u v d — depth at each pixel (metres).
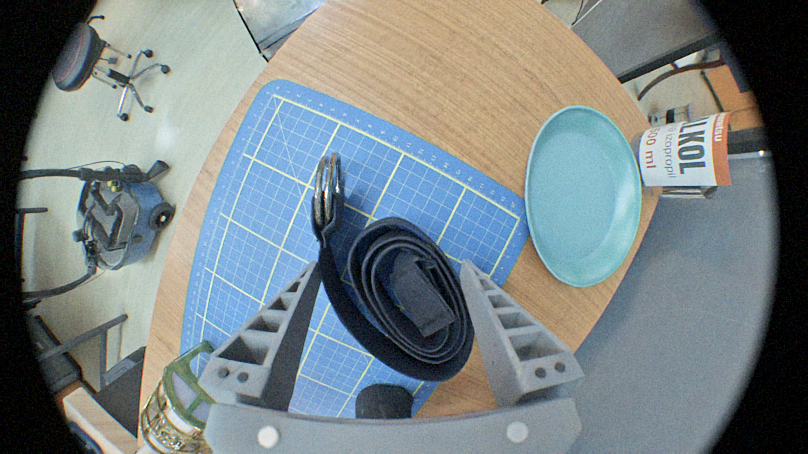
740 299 0.085
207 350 0.172
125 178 0.714
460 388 0.201
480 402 0.206
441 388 0.200
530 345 0.090
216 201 0.165
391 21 0.157
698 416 0.076
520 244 0.182
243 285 0.174
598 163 0.176
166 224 0.974
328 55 0.158
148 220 0.841
